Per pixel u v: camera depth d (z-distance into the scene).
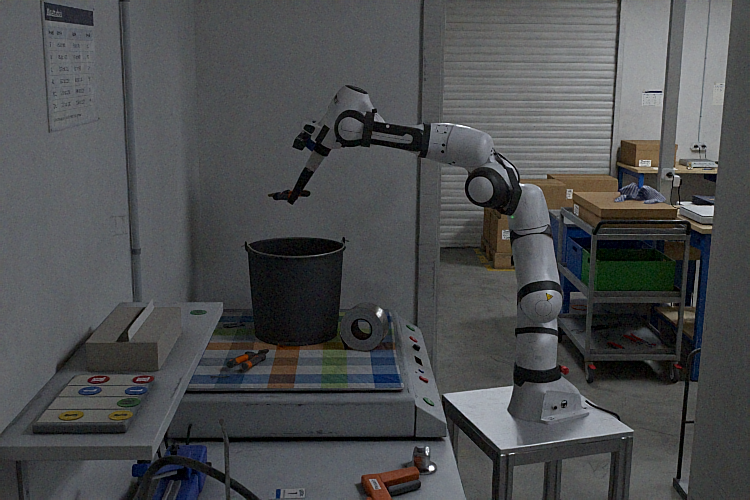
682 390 4.923
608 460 4.051
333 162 2.935
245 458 2.125
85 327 1.636
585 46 8.294
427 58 2.861
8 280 1.258
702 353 3.241
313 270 2.494
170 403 1.340
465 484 3.809
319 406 2.195
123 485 1.920
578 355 5.492
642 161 8.058
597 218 4.985
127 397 1.323
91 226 1.674
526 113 8.385
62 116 1.488
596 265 4.973
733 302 2.879
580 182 8.001
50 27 1.425
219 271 2.998
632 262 4.940
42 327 1.401
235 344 2.557
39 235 1.387
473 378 5.078
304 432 2.208
